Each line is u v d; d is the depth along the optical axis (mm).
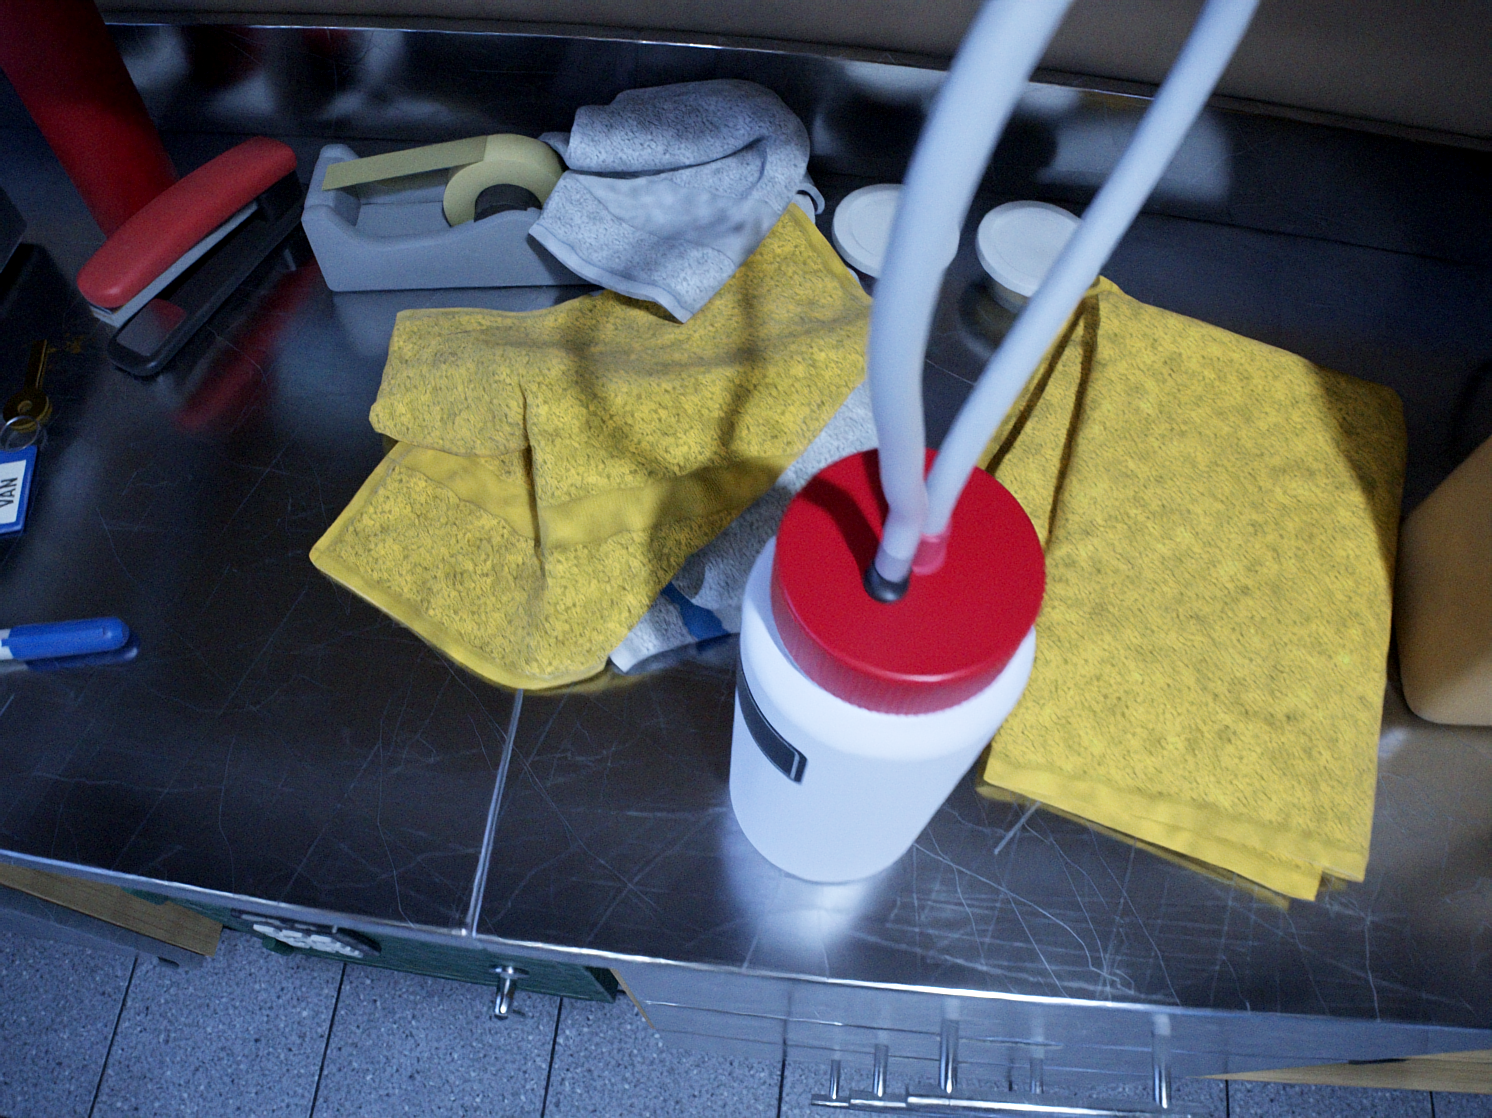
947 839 420
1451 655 415
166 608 462
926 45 532
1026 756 423
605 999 1164
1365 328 556
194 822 416
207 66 571
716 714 444
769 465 439
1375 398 483
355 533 478
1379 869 414
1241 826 403
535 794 426
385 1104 1152
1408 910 405
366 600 466
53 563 472
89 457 501
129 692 443
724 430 437
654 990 527
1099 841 420
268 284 555
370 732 437
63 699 440
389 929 409
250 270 556
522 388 427
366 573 468
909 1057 820
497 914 403
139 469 498
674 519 427
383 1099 1155
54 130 496
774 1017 605
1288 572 445
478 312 530
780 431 443
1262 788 403
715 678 452
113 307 492
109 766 426
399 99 583
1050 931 403
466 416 461
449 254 530
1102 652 425
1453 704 421
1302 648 428
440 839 417
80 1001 1191
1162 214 593
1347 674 427
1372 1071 1070
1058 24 510
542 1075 1174
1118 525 455
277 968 1221
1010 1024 507
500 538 471
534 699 446
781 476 461
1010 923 404
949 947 400
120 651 452
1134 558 448
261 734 435
